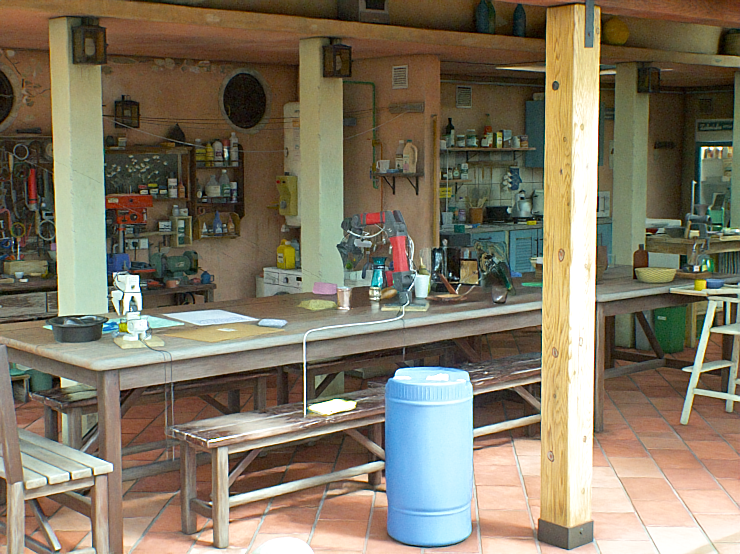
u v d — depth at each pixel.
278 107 9.086
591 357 4.558
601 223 11.017
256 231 9.037
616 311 6.476
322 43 6.899
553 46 4.426
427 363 8.343
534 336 9.767
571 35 4.359
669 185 12.646
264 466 5.767
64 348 4.558
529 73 10.250
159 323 5.176
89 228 5.985
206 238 8.603
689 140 12.685
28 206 7.661
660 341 8.967
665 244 9.296
